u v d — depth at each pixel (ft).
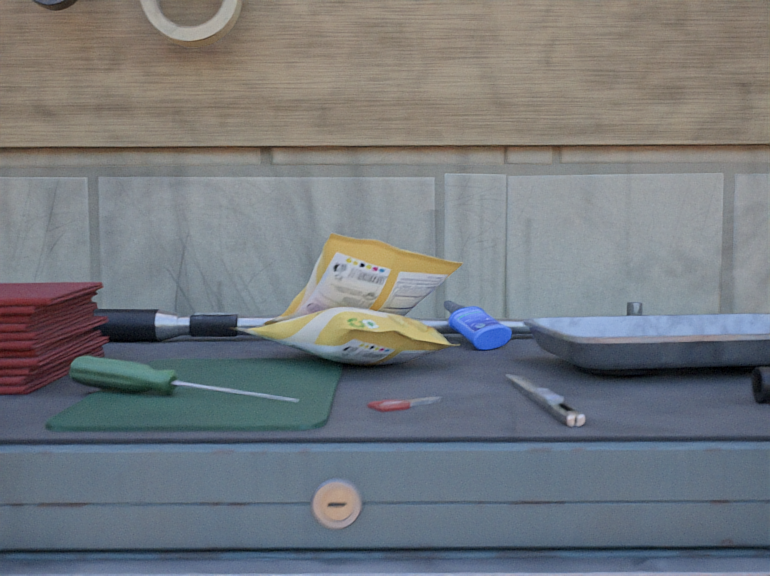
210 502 1.481
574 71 3.119
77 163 3.195
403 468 1.477
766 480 1.480
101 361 1.874
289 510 1.482
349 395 1.886
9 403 1.814
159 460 1.475
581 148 3.194
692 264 3.227
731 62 3.118
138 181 3.204
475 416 1.669
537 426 1.582
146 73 3.117
